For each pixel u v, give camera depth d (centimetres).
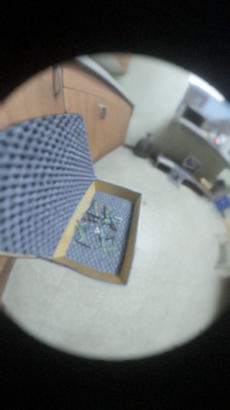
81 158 32.5
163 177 107.9
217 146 37.5
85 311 23.0
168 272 41.9
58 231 28.1
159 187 90.7
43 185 18.2
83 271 28.5
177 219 69.4
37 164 14.0
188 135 75.0
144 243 52.5
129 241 45.7
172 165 100.7
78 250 40.0
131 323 20.3
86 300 27.5
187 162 98.0
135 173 96.1
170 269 43.2
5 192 8.1
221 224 88.4
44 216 20.6
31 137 9.5
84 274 25.7
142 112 79.2
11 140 5.5
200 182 97.2
